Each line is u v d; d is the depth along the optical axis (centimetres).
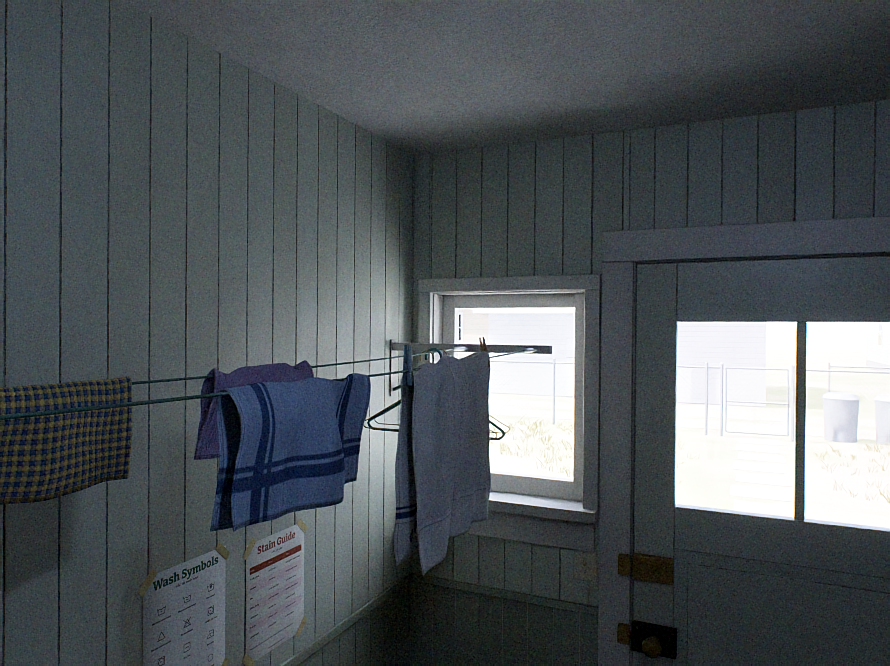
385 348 205.6
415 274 221.7
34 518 104.9
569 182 199.4
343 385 96.5
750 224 176.7
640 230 188.7
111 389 85.5
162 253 127.2
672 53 138.8
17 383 102.2
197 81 134.8
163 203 127.3
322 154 174.4
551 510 196.9
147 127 123.8
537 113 178.1
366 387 101.5
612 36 131.1
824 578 170.5
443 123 187.4
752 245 176.5
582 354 204.6
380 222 202.1
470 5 119.0
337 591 182.9
